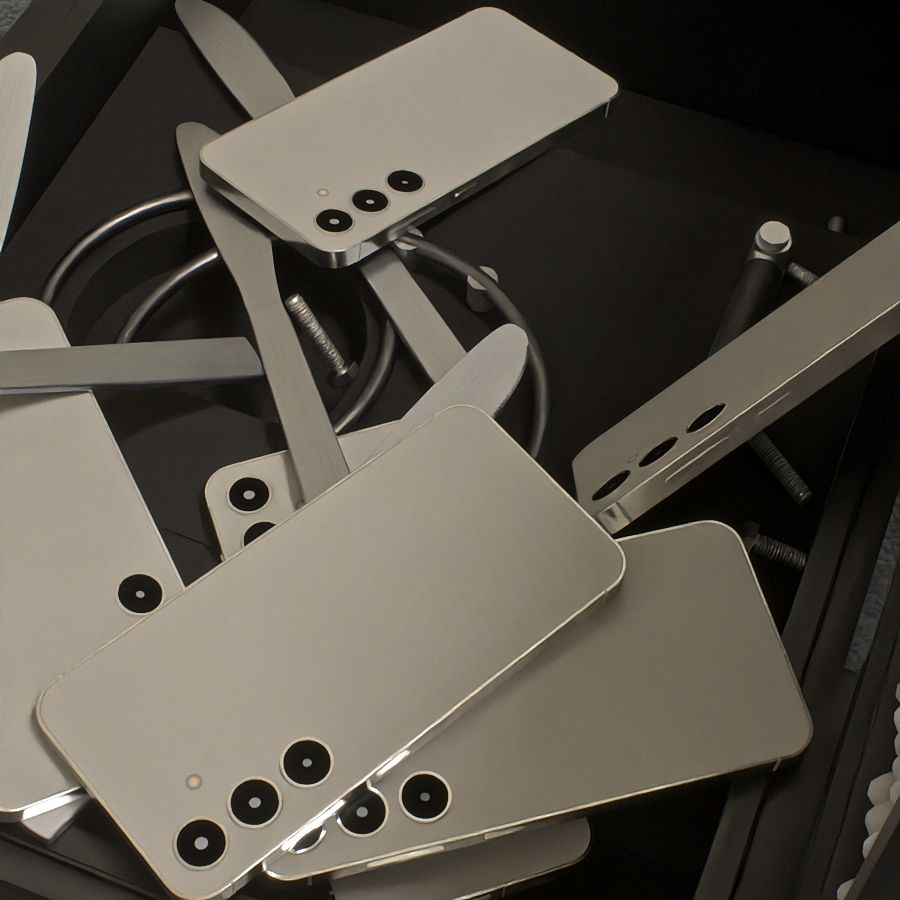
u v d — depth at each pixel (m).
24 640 0.483
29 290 0.618
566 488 0.577
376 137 0.639
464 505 0.502
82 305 0.623
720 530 0.510
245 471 0.550
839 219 0.698
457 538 0.497
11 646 0.482
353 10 0.765
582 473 0.557
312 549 0.493
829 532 0.523
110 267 0.629
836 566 0.518
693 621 0.495
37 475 0.511
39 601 0.490
